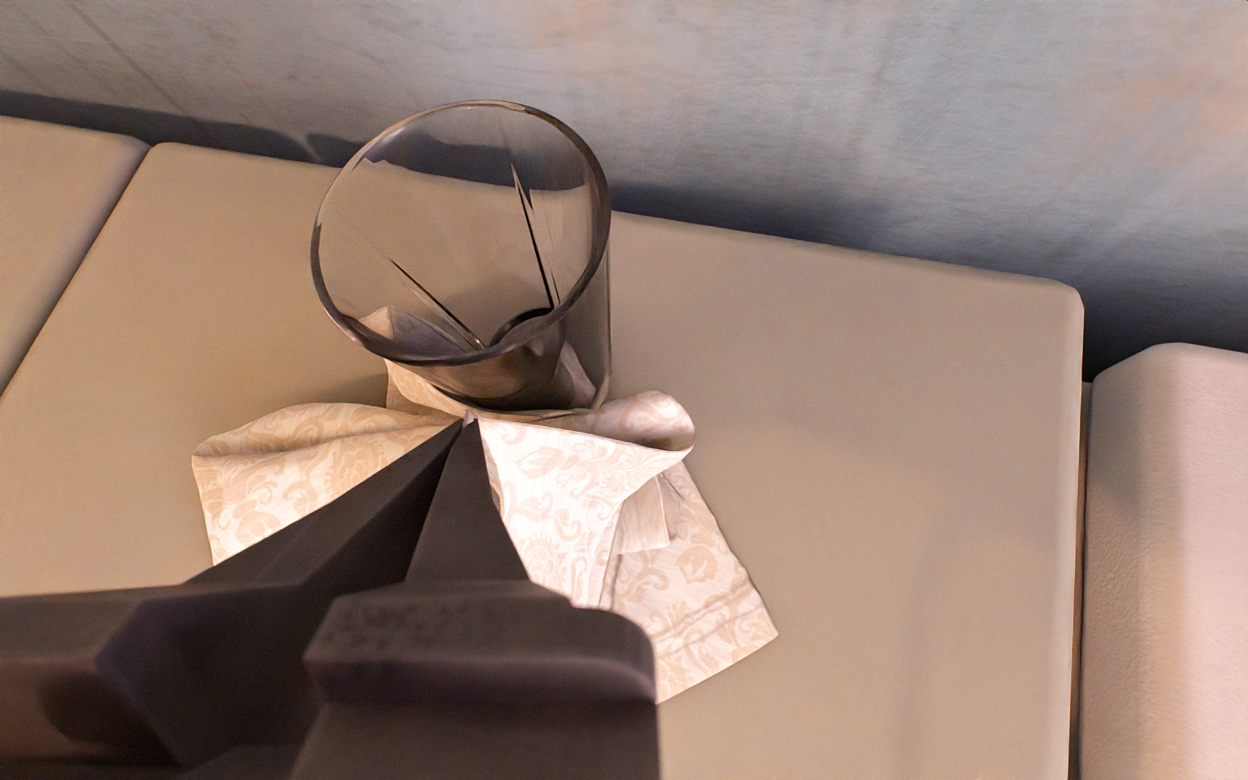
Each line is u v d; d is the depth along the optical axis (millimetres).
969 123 236
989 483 192
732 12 218
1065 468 192
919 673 177
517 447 137
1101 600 229
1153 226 260
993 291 213
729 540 197
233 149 415
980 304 213
